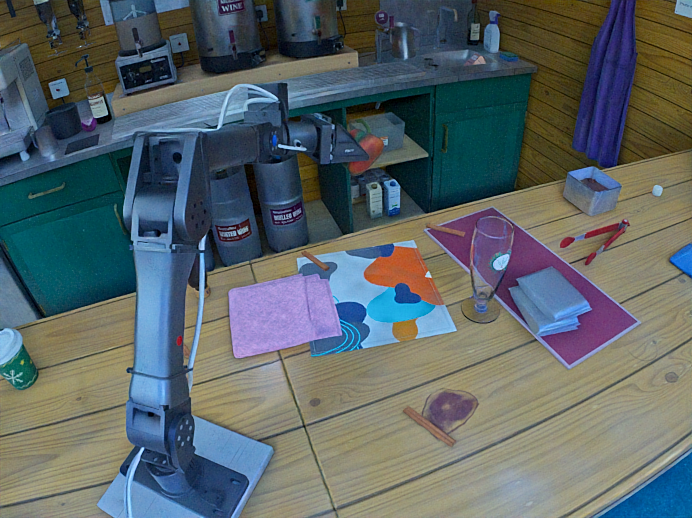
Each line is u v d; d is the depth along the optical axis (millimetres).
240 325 812
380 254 975
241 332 796
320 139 794
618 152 1819
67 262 1960
